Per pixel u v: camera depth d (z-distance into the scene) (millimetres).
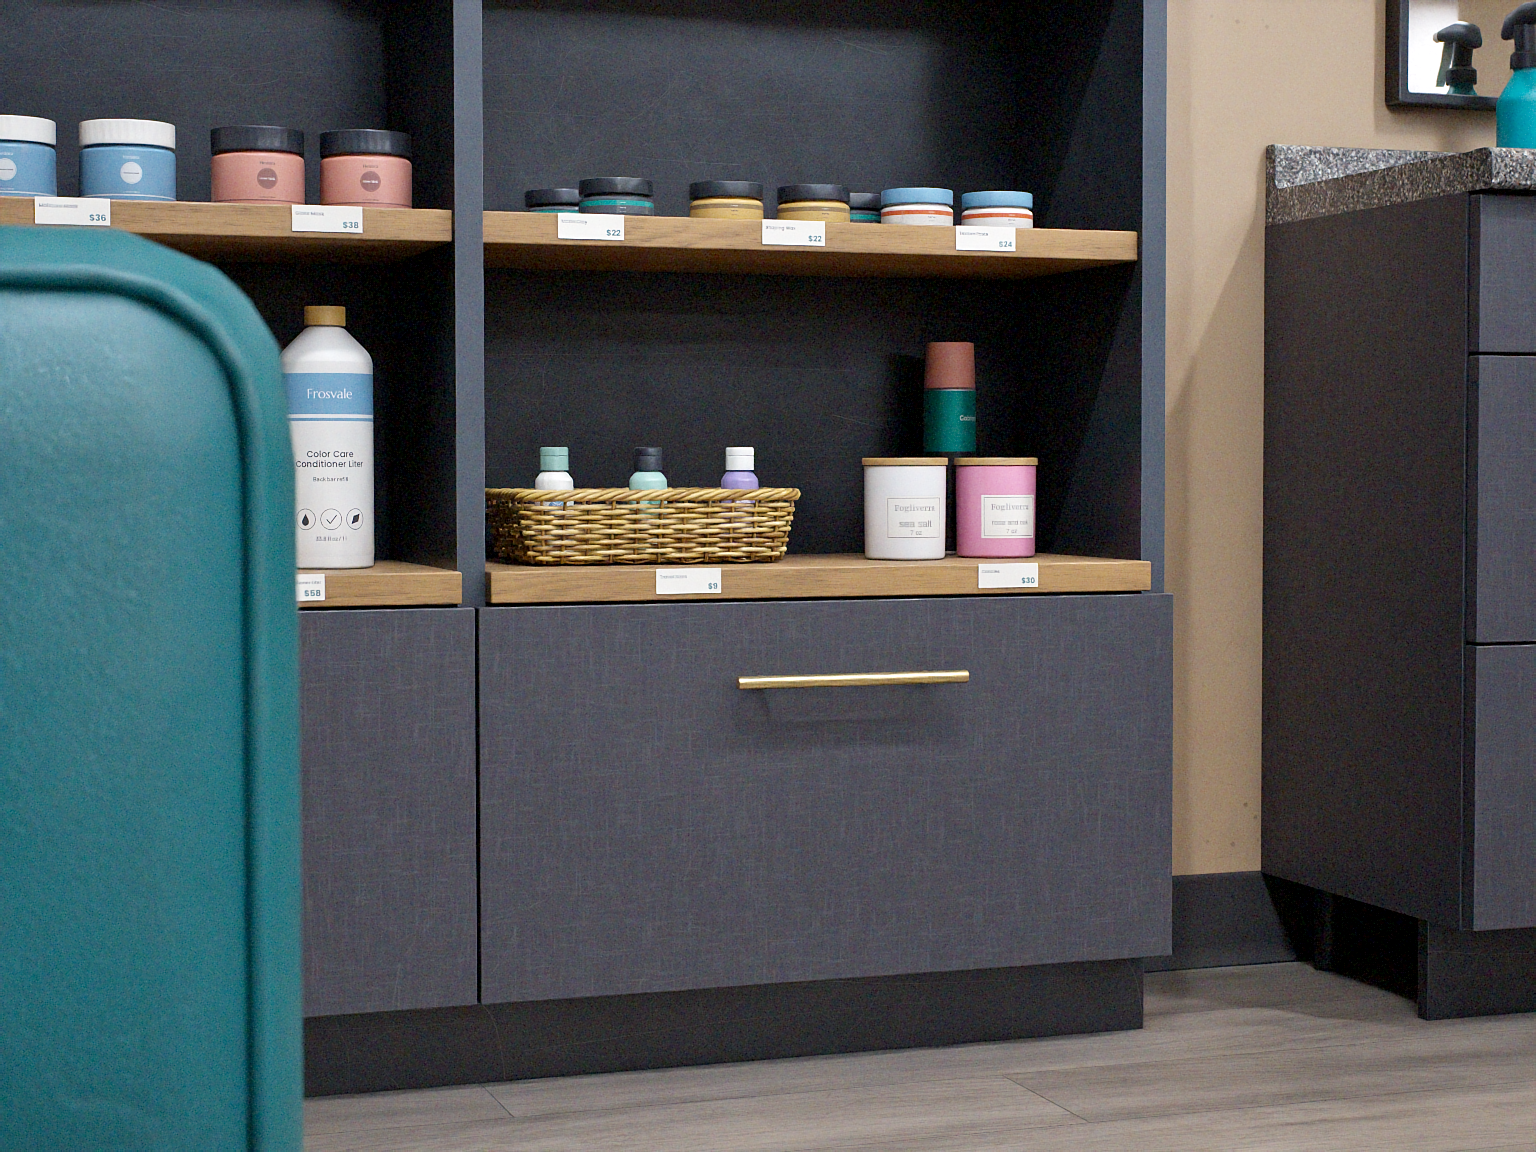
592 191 2335
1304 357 2758
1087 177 2560
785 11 2628
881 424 2680
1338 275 2692
